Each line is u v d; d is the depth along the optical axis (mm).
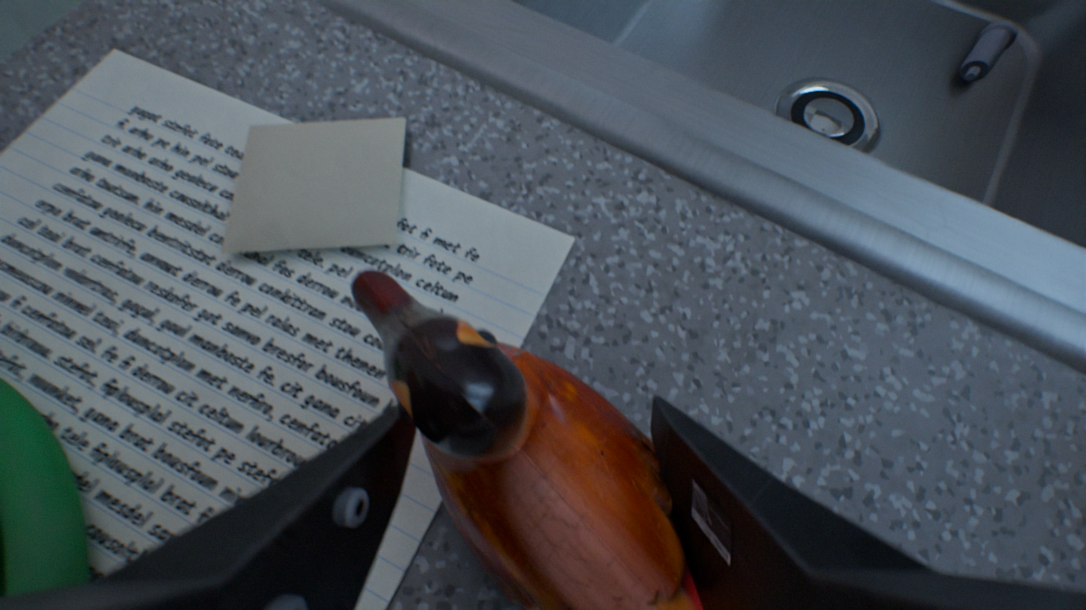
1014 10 408
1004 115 381
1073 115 321
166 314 145
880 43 411
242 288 148
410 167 164
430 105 175
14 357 140
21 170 165
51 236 155
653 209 157
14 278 150
